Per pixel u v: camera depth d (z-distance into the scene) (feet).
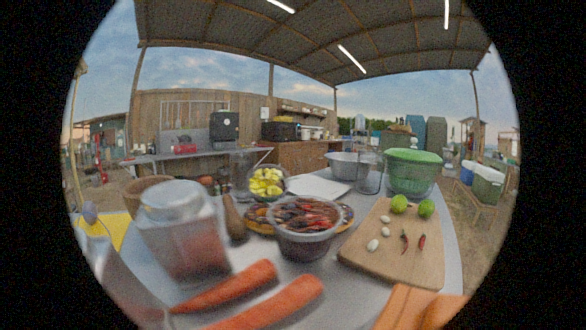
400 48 5.164
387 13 2.958
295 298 0.308
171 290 0.242
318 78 11.612
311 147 7.718
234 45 5.989
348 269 0.501
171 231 0.301
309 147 7.604
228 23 4.112
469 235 1.453
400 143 4.613
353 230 0.818
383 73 9.010
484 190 1.476
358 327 0.177
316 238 0.511
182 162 5.032
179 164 4.937
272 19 4.278
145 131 3.651
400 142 4.609
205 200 0.511
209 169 5.970
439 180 7.565
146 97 3.409
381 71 8.733
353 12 3.572
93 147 6.014
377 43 5.403
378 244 0.578
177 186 0.476
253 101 7.109
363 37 5.244
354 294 0.346
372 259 0.484
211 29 4.185
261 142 7.273
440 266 0.238
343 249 0.598
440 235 0.432
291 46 6.734
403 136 4.481
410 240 0.520
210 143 5.686
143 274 0.222
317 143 8.044
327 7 3.530
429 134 13.731
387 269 0.392
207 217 0.392
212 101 5.477
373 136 18.220
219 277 0.415
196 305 0.215
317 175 2.134
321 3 3.351
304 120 9.902
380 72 8.984
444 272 0.190
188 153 4.083
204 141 5.481
